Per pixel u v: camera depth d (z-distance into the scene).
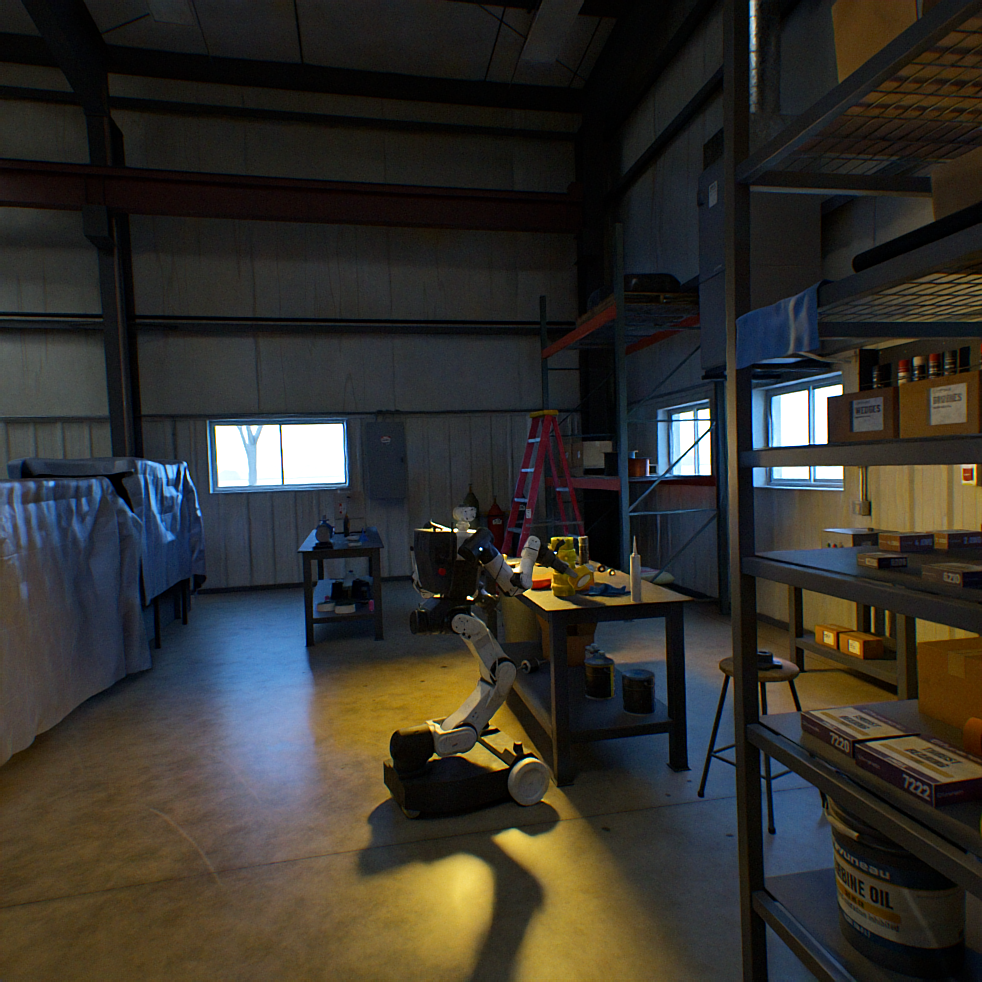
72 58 7.388
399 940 2.267
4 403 8.681
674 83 8.090
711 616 6.777
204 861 2.774
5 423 8.557
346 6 8.153
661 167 8.506
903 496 4.815
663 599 3.383
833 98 1.497
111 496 5.192
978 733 1.661
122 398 8.454
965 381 1.334
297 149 9.295
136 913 2.471
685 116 7.602
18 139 8.622
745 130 1.868
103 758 3.839
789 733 1.844
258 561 9.218
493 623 4.930
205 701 4.728
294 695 4.778
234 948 2.265
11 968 2.235
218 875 2.674
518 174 9.913
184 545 7.010
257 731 4.136
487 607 3.661
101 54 8.487
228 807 3.209
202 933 2.346
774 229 5.370
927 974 1.613
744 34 1.858
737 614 1.926
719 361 5.597
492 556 3.017
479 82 9.592
